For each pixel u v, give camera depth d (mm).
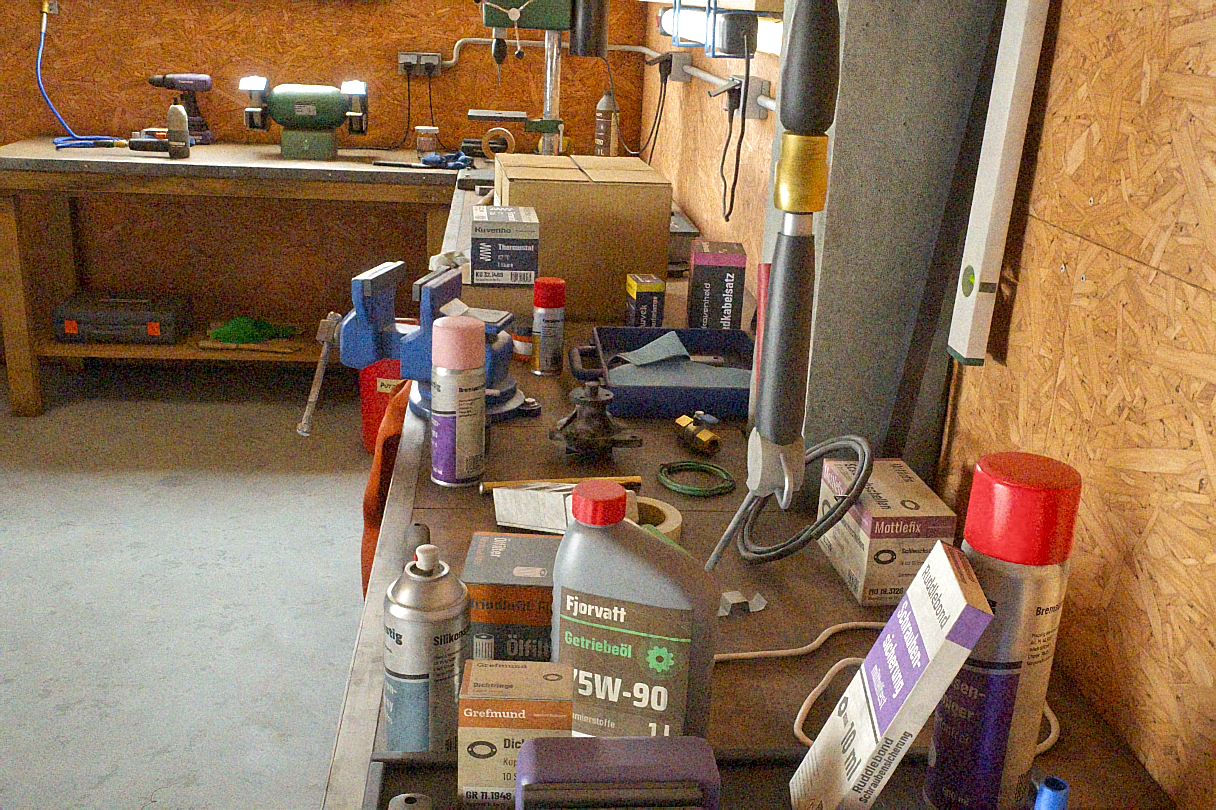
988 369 1329
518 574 973
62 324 4203
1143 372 1013
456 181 3964
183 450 3918
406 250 4645
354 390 4575
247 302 4656
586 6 3563
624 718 906
